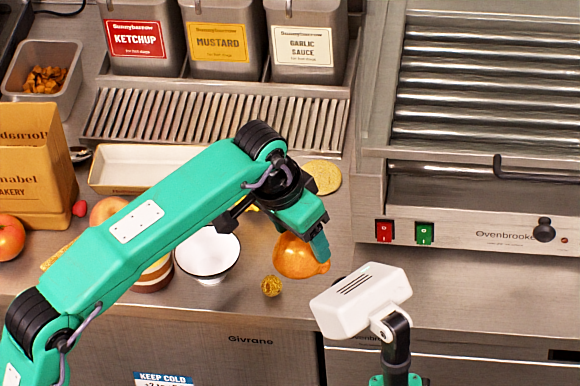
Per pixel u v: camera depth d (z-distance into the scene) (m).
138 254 1.572
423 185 2.041
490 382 2.070
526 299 1.990
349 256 2.072
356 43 2.356
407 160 1.995
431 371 2.072
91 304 1.560
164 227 1.580
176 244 1.608
